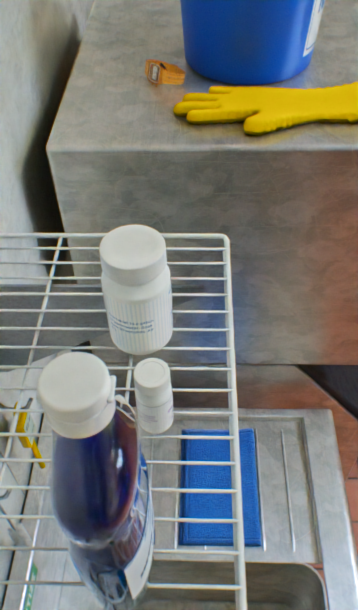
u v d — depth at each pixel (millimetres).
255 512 1065
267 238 895
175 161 790
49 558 896
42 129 951
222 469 1126
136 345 523
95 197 842
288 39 834
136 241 474
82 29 1269
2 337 682
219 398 1258
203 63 887
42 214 955
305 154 776
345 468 1506
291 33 828
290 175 803
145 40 1001
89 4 1347
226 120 804
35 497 859
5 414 778
